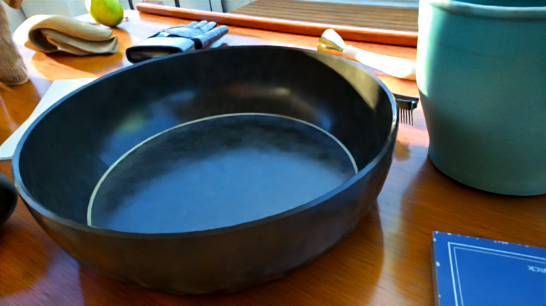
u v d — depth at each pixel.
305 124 0.484
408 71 0.560
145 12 1.020
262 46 0.489
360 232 0.334
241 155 0.438
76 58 0.768
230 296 0.292
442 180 0.383
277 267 0.261
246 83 0.515
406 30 1.651
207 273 0.247
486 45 0.280
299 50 0.469
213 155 0.443
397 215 0.348
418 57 0.358
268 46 0.486
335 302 0.282
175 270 0.244
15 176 0.289
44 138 0.368
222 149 0.452
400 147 0.434
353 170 0.399
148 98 0.487
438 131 0.361
